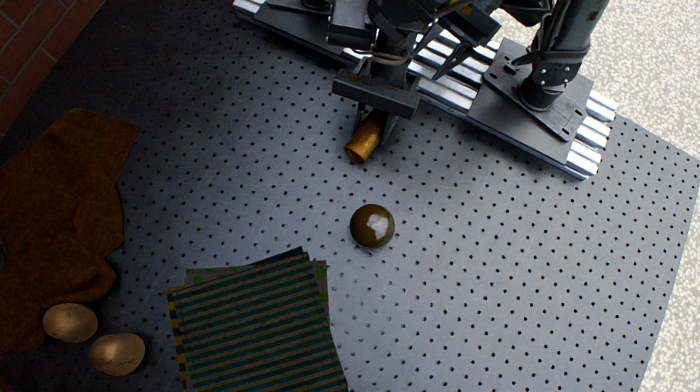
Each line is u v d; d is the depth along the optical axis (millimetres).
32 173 675
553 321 616
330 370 596
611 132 699
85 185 641
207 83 725
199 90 722
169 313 621
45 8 824
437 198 668
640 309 618
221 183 676
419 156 687
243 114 708
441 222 658
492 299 626
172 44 749
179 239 652
